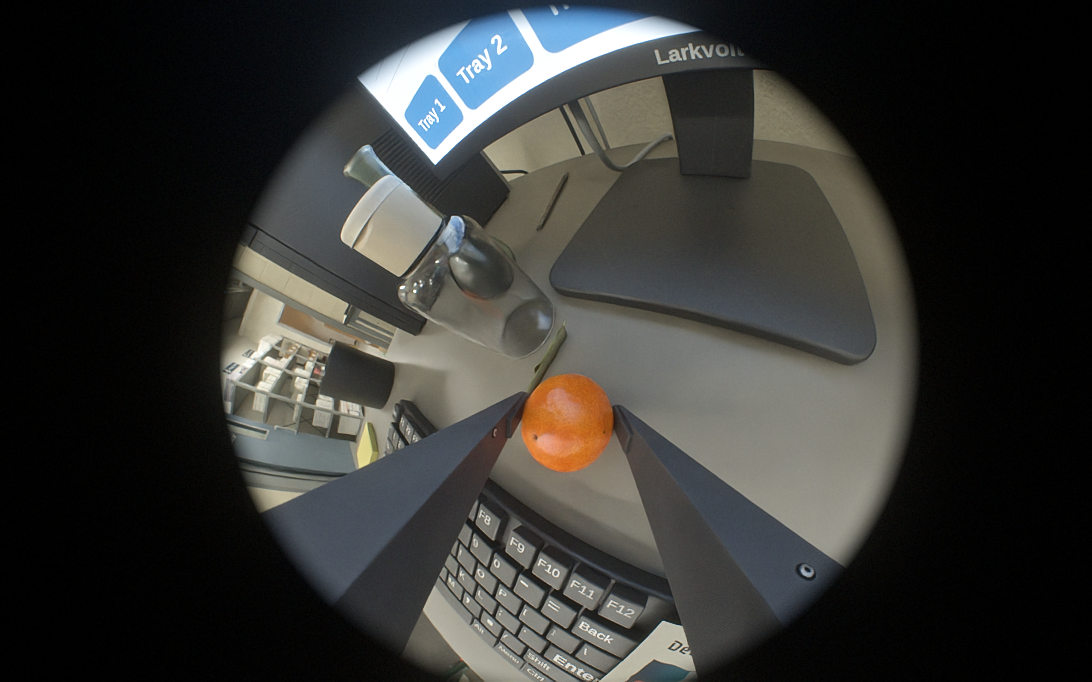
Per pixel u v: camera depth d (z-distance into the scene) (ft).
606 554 0.263
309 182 0.274
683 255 0.357
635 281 0.384
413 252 0.233
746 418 0.261
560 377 0.294
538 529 0.293
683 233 0.373
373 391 0.746
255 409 2.708
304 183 0.260
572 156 1.115
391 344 1.037
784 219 0.273
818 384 0.213
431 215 0.240
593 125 0.852
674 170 0.458
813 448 0.189
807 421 0.208
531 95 0.225
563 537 0.288
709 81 0.175
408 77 0.172
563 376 0.297
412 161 0.541
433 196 0.679
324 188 0.328
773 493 0.199
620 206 0.487
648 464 0.183
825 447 0.178
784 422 0.228
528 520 0.310
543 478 0.373
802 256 0.241
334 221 0.407
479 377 0.549
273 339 5.618
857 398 0.166
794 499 0.178
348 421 6.139
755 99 0.357
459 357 0.625
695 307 0.316
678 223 0.387
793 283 0.242
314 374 8.455
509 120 0.286
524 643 0.186
